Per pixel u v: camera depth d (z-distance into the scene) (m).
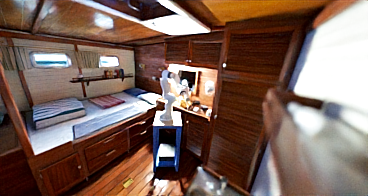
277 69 0.967
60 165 1.211
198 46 1.707
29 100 1.796
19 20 1.241
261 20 0.977
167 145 1.910
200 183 0.786
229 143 1.356
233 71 1.169
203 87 2.092
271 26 0.947
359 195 0.139
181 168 1.788
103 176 1.591
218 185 0.781
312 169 0.126
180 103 2.010
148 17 1.115
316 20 0.673
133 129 1.924
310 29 0.729
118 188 1.462
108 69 2.671
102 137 1.531
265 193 0.847
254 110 1.136
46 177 1.135
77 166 1.347
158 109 2.225
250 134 1.198
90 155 1.438
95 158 1.498
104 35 1.891
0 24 1.382
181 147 2.083
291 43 0.885
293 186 0.175
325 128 0.272
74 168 1.326
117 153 1.763
